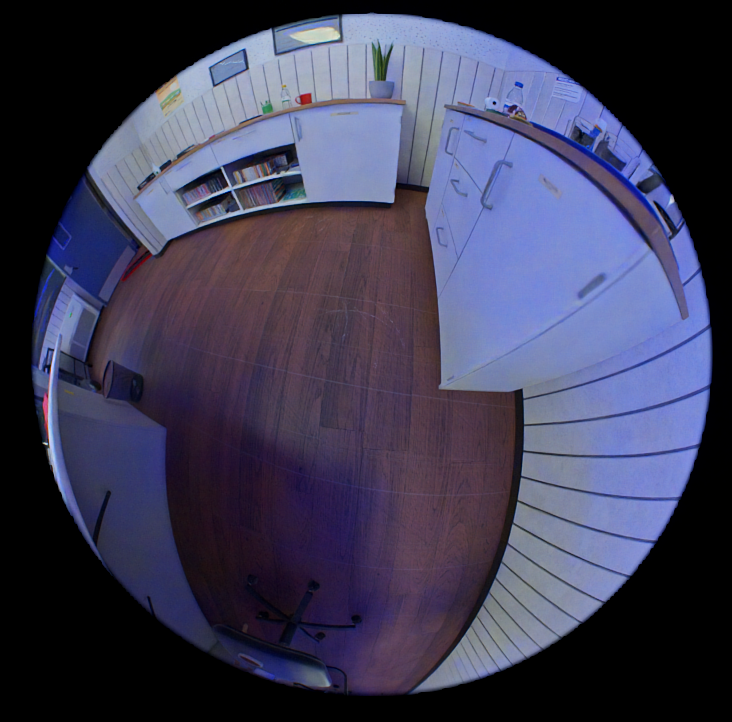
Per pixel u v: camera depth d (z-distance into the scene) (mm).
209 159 571
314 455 691
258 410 740
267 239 1084
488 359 395
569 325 204
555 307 200
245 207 1100
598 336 205
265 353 823
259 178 870
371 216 1146
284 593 422
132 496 290
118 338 854
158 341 842
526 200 216
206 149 488
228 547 493
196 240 1171
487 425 729
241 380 780
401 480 663
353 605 421
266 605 306
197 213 1012
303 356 821
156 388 740
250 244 1077
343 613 392
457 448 701
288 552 530
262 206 1101
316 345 838
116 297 1055
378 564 527
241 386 771
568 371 412
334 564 522
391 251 1026
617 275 90
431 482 658
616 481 161
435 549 548
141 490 367
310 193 1017
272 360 813
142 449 466
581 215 114
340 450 701
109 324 918
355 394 773
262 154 899
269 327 865
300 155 736
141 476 403
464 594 419
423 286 947
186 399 735
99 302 899
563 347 275
